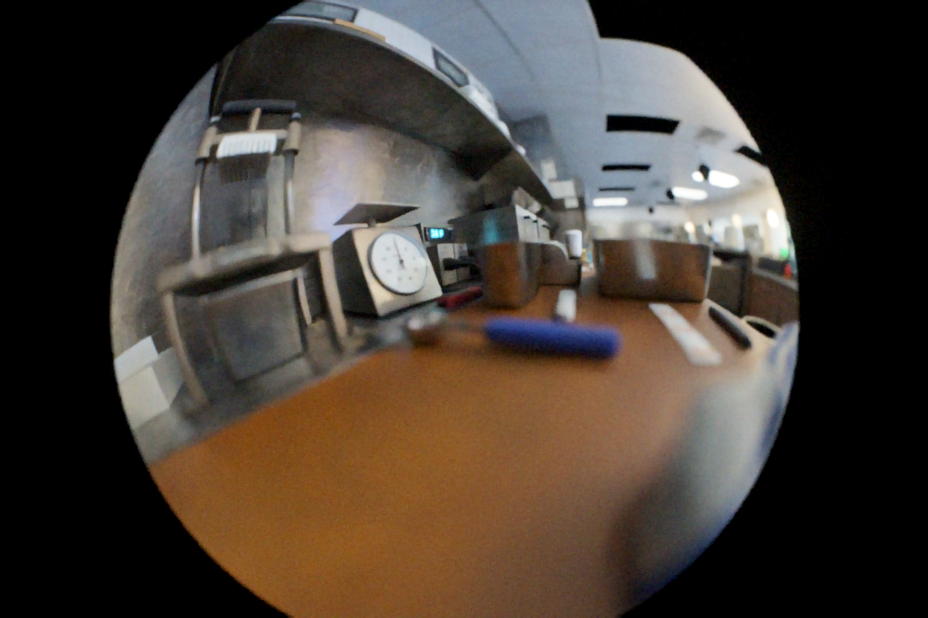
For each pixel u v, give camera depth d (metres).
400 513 0.052
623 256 0.248
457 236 0.794
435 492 0.061
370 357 0.194
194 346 0.196
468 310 0.323
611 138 1.741
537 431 0.085
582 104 1.210
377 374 0.160
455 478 0.067
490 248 0.278
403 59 0.246
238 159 0.120
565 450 0.070
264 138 0.132
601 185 3.932
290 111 0.162
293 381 0.152
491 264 0.287
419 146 0.719
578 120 1.549
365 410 0.115
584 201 1.991
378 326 0.300
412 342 0.222
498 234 0.694
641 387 0.089
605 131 1.617
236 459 0.054
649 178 2.689
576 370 0.126
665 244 0.195
